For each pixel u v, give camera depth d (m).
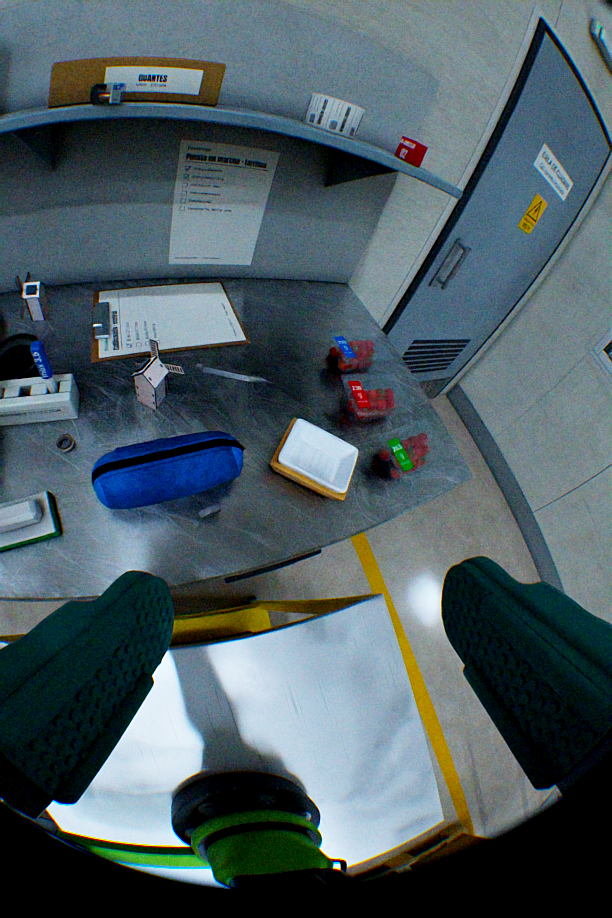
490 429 1.805
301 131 0.340
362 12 0.302
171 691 0.218
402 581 1.212
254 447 0.493
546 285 1.316
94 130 0.384
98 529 0.345
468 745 0.567
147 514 0.380
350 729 0.214
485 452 1.839
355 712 0.232
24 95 0.259
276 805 0.103
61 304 0.575
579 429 1.190
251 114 0.307
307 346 0.682
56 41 0.203
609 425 1.003
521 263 1.118
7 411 0.360
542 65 0.328
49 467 0.372
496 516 1.562
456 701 0.784
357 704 0.240
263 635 0.290
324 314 0.780
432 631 1.054
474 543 1.411
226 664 0.257
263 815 0.077
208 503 0.415
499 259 1.052
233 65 0.367
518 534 1.502
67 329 0.538
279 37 0.333
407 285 1.048
